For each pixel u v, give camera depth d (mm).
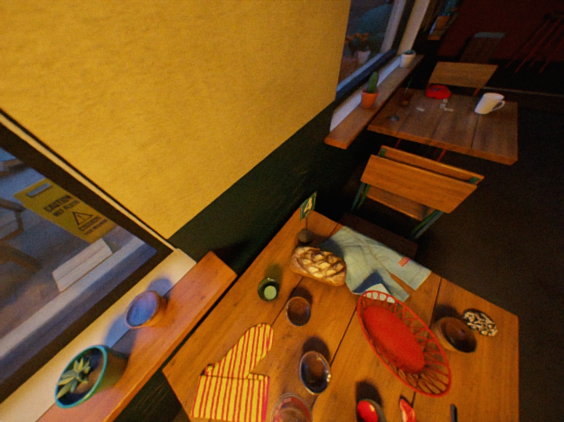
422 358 439
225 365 464
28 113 180
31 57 168
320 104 657
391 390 413
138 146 267
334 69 624
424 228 852
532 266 1200
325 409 404
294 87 495
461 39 3168
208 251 518
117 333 409
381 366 439
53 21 169
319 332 493
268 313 534
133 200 295
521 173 1704
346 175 1676
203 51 279
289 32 396
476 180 663
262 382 438
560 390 855
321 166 982
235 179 472
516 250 1273
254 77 376
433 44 2432
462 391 401
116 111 231
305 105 580
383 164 785
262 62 375
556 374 889
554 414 813
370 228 993
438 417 382
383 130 1105
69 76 190
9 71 163
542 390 861
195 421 412
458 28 3113
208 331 520
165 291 458
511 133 949
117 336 405
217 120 352
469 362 429
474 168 1801
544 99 2229
